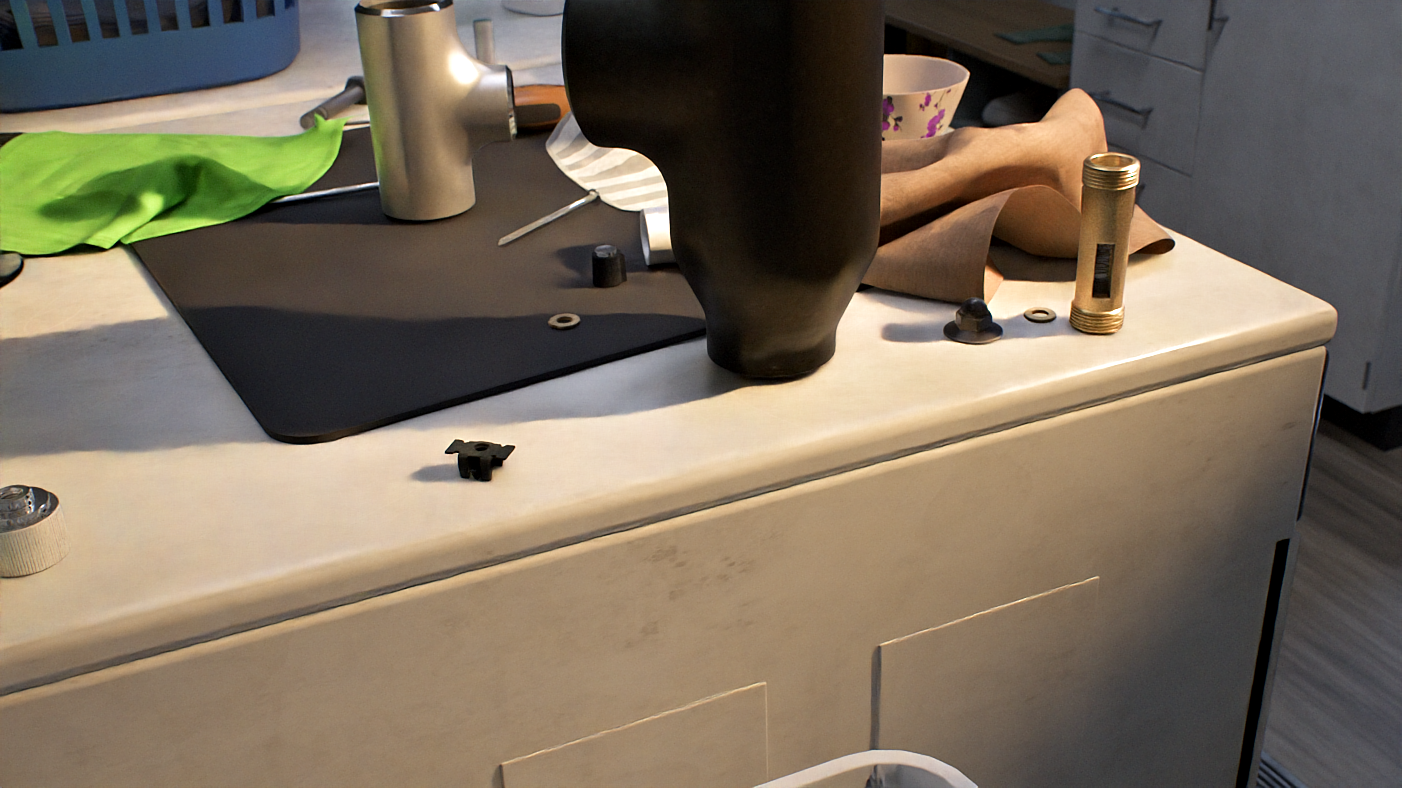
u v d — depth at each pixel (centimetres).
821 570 67.7
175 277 82.9
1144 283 78.5
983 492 69.9
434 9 84.2
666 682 66.5
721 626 66.5
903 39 416.6
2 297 82.3
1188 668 81.9
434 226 88.8
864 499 67.0
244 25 118.9
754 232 64.0
